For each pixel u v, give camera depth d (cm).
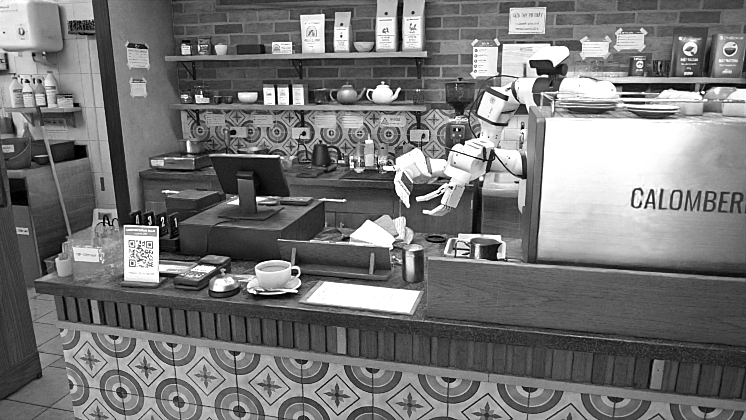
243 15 363.4
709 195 116.3
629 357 125.4
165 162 343.9
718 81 288.7
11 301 255.9
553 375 129.8
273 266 150.3
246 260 171.3
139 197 351.8
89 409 170.2
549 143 121.7
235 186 186.5
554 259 127.7
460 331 127.0
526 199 152.0
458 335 127.3
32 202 370.1
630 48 312.8
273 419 153.7
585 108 131.0
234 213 182.1
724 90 137.8
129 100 337.3
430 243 187.3
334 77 359.0
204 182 335.5
